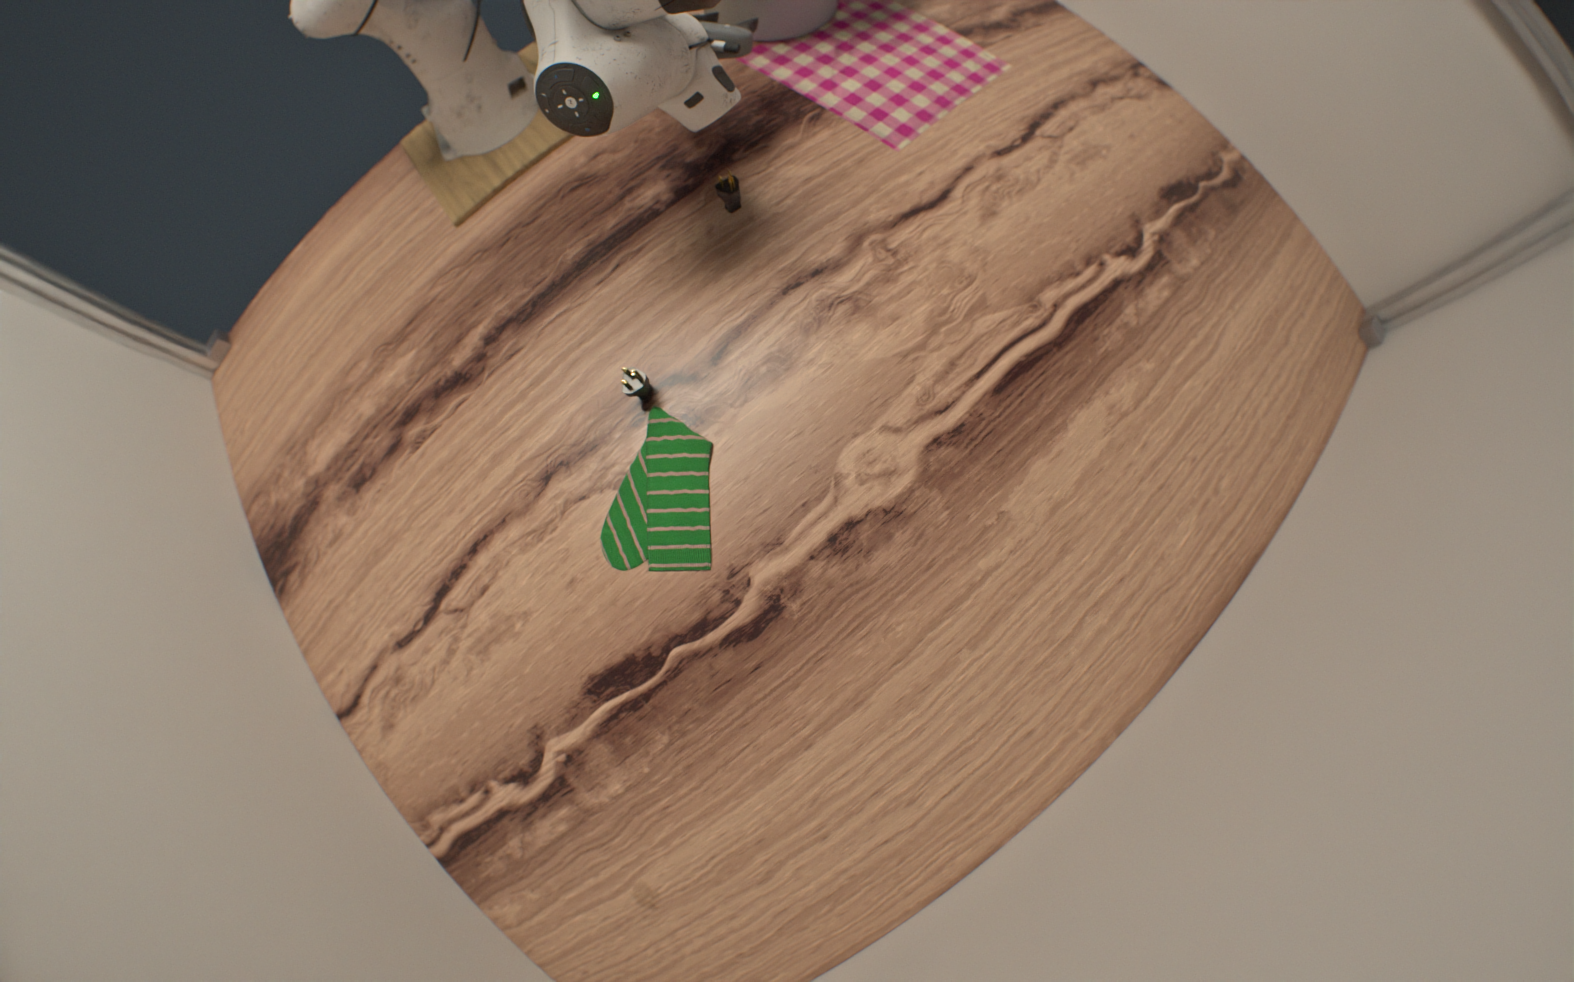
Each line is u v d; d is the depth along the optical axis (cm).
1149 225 57.9
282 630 48.6
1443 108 21.0
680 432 52.6
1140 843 34.3
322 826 35.6
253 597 46.5
